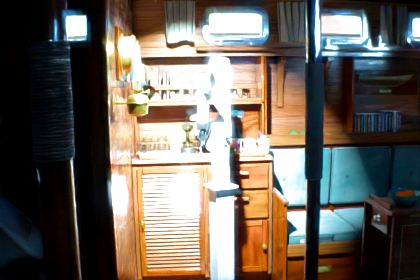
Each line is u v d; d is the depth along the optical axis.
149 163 2.847
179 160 2.861
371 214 2.370
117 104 2.066
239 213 2.937
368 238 2.384
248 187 2.923
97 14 1.802
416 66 3.484
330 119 3.469
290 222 2.969
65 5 1.097
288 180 3.238
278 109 3.424
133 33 3.106
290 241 2.711
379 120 3.346
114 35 2.152
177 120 3.365
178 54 3.150
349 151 3.229
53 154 1.095
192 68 3.332
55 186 1.110
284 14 3.067
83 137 3.317
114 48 2.150
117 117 2.225
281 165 3.203
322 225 2.894
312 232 1.212
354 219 2.994
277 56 3.269
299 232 2.754
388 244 2.400
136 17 3.095
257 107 3.271
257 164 2.932
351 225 2.909
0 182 3.021
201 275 2.985
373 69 3.455
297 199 3.276
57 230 1.122
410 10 3.262
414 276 2.073
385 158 3.267
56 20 1.073
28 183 3.308
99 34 1.812
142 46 3.121
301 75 3.410
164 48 3.136
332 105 3.458
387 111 3.346
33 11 1.064
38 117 1.087
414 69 3.486
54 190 1.110
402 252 2.051
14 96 3.236
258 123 3.285
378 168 3.280
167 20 3.020
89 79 1.829
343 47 3.248
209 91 2.744
